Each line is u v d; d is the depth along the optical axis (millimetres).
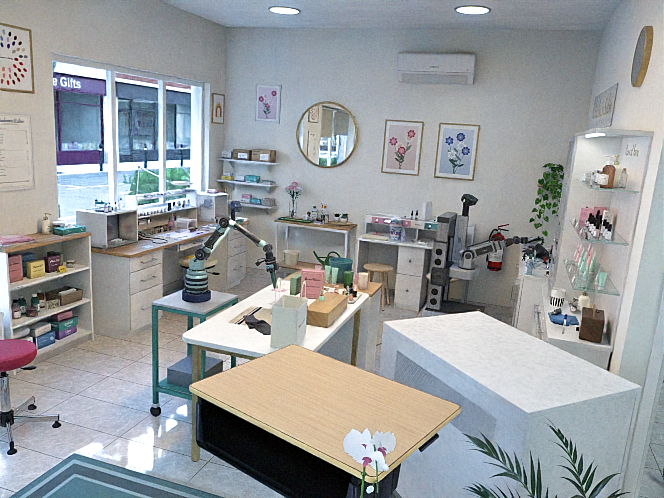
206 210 6218
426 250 5910
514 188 5858
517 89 5668
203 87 6388
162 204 5939
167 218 5909
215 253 6129
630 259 2715
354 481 1370
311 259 6765
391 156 6201
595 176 3153
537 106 5638
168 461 3060
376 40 6028
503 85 5703
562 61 5489
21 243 3885
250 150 6599
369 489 866
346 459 1400
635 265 2592
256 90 6569
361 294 3795
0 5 3789
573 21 5041
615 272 2974
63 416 3443
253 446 1719
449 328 2732
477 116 5841
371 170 6317
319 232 6665
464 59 5590
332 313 3203
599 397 2094
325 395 1732
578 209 3486
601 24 5086
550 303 3517
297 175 6618
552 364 2368
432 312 5170
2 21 3819
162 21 5434
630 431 2240
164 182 5924
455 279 5648
